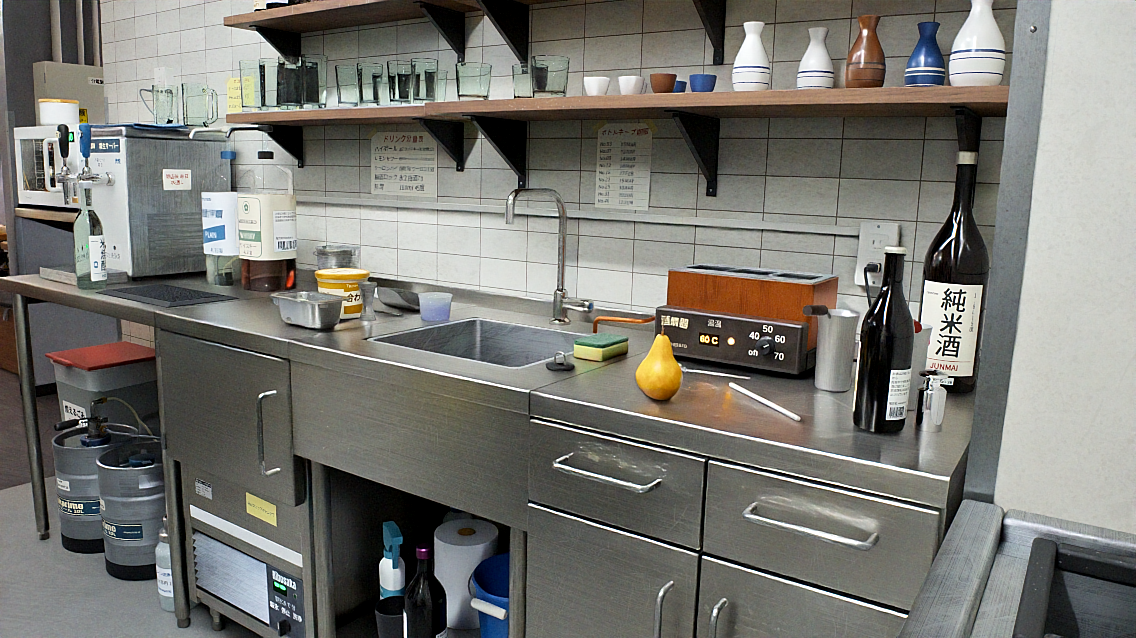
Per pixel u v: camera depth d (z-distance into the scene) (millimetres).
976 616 670
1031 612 634
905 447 1048
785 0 1566
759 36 1427
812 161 1579
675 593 1162
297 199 2440
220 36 2577
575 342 1516
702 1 1546
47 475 3045
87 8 4042
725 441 1097
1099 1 758
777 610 1076
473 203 2072
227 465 1792
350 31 2242
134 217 2309
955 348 1307
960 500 1077
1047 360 825
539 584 1305
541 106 1601
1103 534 776
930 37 1353
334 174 2351
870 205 1528
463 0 1892
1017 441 851
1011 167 820
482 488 1365
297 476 1672
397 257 2249
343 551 1801
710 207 1711
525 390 1283
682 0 1685
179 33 2704
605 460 1202
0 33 3749
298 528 1733
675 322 1497
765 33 1597
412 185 2180
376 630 1780
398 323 1813
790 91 1323
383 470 1499
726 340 1445
